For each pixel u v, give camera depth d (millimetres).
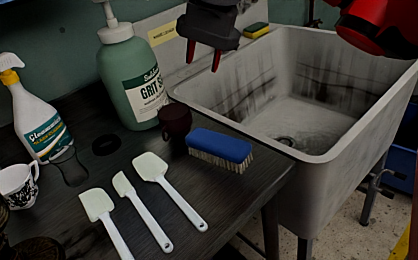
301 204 730
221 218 524
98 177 663
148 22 903
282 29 1214
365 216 1367
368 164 925
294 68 1275
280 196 782
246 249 1408
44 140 703
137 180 635
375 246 1321
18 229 579
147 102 731
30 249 504
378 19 377
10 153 772
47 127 703
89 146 763
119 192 602
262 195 553
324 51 1137
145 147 722
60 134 737
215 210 539
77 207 601
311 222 770
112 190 623
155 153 698
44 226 575
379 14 376
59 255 501
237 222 522
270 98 1320
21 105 654
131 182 633
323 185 670
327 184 684
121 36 659
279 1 1323
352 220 1440
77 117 860
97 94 876
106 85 708
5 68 615
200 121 774
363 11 386
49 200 630
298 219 783
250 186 571
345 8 431
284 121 1234
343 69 1114
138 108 729
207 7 489
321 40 1125
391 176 1418
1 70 609
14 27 696
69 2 757
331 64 1140
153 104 745
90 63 849
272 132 1189
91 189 627
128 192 597
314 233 814
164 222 537
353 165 787
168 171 641
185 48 1032
